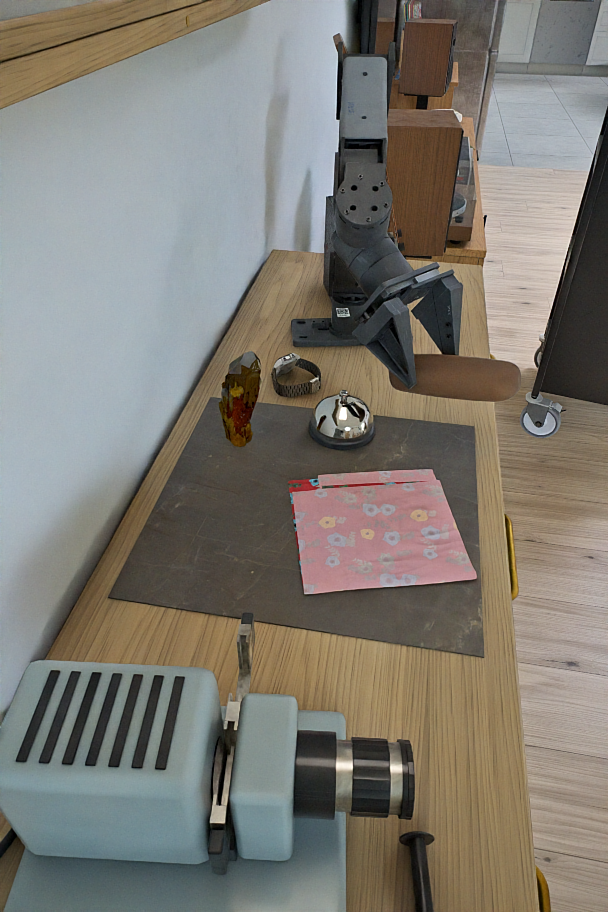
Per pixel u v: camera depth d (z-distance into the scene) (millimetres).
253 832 385
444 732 522
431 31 3204
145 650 580
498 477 765
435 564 652
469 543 680
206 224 925
